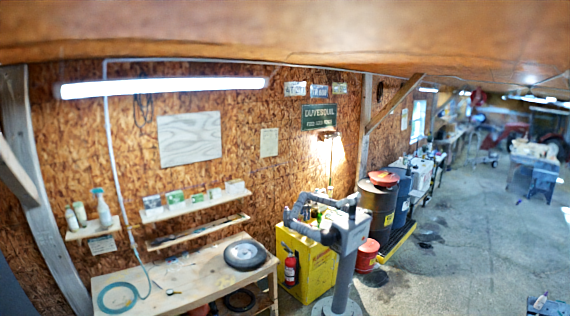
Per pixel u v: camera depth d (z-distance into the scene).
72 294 1.068
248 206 2.237
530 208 3.453
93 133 1.265
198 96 1.767
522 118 10.849
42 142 1.016
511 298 1.650
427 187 4.056
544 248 2.227
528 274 1.891
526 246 2.433
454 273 2.361
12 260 0.789
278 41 1.125
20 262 0.836
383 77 3.680
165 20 0.646
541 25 0.396
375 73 3.486
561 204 3.235
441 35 0.755
